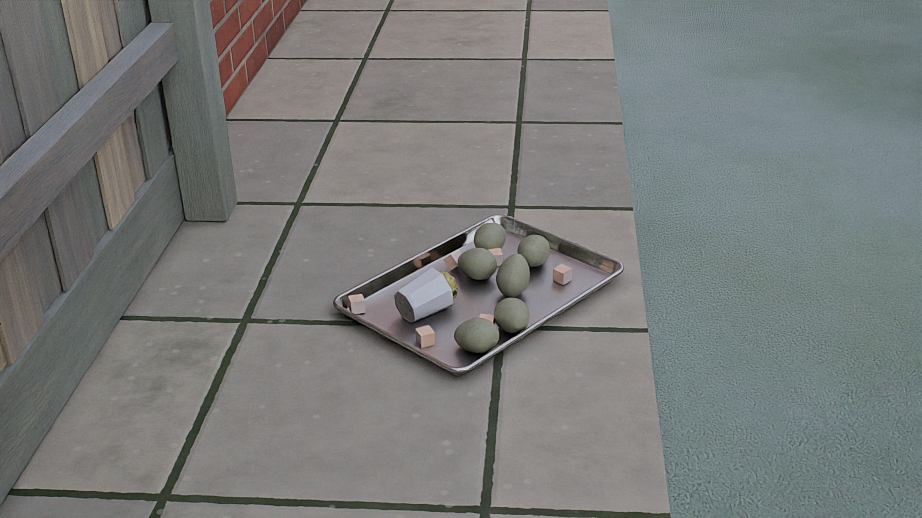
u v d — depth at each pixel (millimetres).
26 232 1593
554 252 2086
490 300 1942
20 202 1454
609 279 1949
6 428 1518
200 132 2135
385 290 1981
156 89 2079
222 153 2192
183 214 2233
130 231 1953
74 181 1728
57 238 1673
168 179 2142
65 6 1689
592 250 2037
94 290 1803
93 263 1798
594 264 2032
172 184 2165
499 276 1928
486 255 1973
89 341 1788
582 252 2049
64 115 1643
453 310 1916
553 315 1852
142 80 1877
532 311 1907
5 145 1527
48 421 1646
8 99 1533
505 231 2164
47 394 1641
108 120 1737
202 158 2163
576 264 2044
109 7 1875
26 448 1578
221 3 2658
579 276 2006
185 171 2181
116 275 1894
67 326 1705
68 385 1712
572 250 2064
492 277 2011
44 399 1632
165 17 2023
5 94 1524
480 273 1971
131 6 1948
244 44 2862
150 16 2065
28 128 1575
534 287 1976
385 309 1925
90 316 1790
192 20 2022
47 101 1631
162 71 1973
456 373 1741
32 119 1585
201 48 2050
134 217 1971
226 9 2699
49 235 1666
